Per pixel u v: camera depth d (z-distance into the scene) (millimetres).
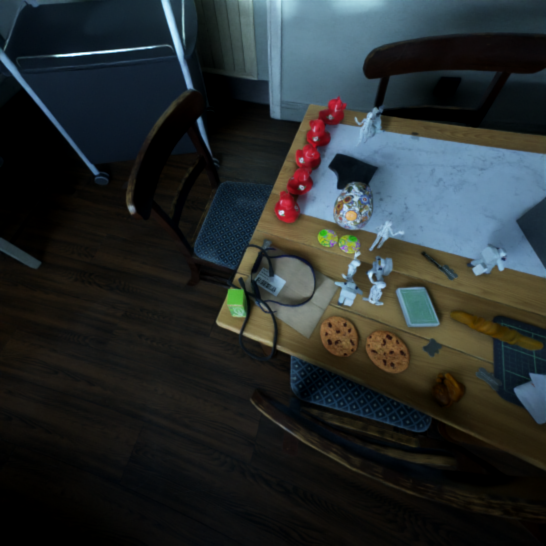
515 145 1082
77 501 1345
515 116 1893
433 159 1082
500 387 753
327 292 881
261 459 1343
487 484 609
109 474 1371
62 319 1706
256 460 1343
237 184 1446
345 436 814
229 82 2349
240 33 2036
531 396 731
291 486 1299
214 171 1410
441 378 749
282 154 2156
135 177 971
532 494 585
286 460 1335
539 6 1504
